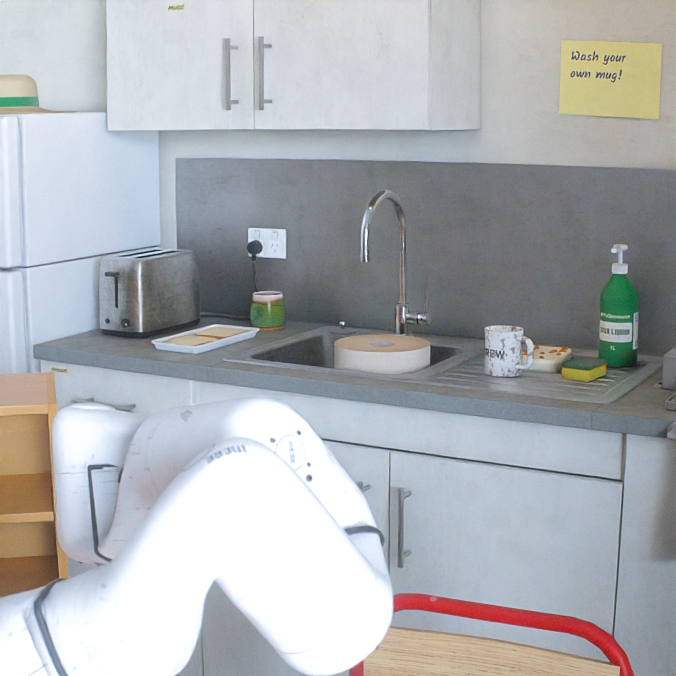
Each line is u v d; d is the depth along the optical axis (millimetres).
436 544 2427
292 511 729
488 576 2380
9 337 2860
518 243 2852
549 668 1454
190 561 694
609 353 2594
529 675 1471
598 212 2744
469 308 2940
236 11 2797
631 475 2203
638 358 2665
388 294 3043
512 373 2506
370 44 2641
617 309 2567
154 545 701
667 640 2211
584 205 2758
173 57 2904
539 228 2820
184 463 869
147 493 926
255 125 2818
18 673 730
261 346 2817
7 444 2537
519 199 2834
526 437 2316
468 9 2749
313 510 744
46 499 2384
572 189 2766
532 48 2770
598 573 2263
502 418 2291
